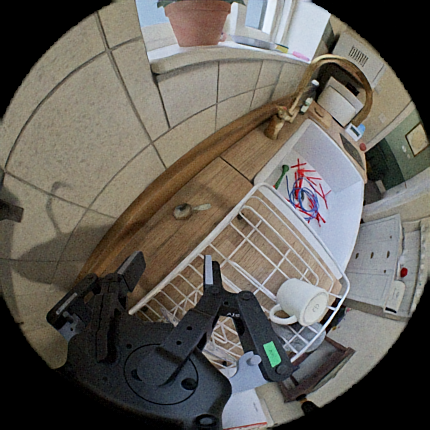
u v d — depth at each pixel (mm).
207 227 283
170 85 111
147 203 236
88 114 65
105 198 166
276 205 310
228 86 176
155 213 289
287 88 328
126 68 56
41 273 67
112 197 179
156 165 221
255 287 249
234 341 206
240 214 267
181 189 304
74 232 134
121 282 70
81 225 144
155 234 276
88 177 116
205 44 85
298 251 270
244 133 343
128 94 85
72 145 71
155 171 231
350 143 415
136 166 182
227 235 279
